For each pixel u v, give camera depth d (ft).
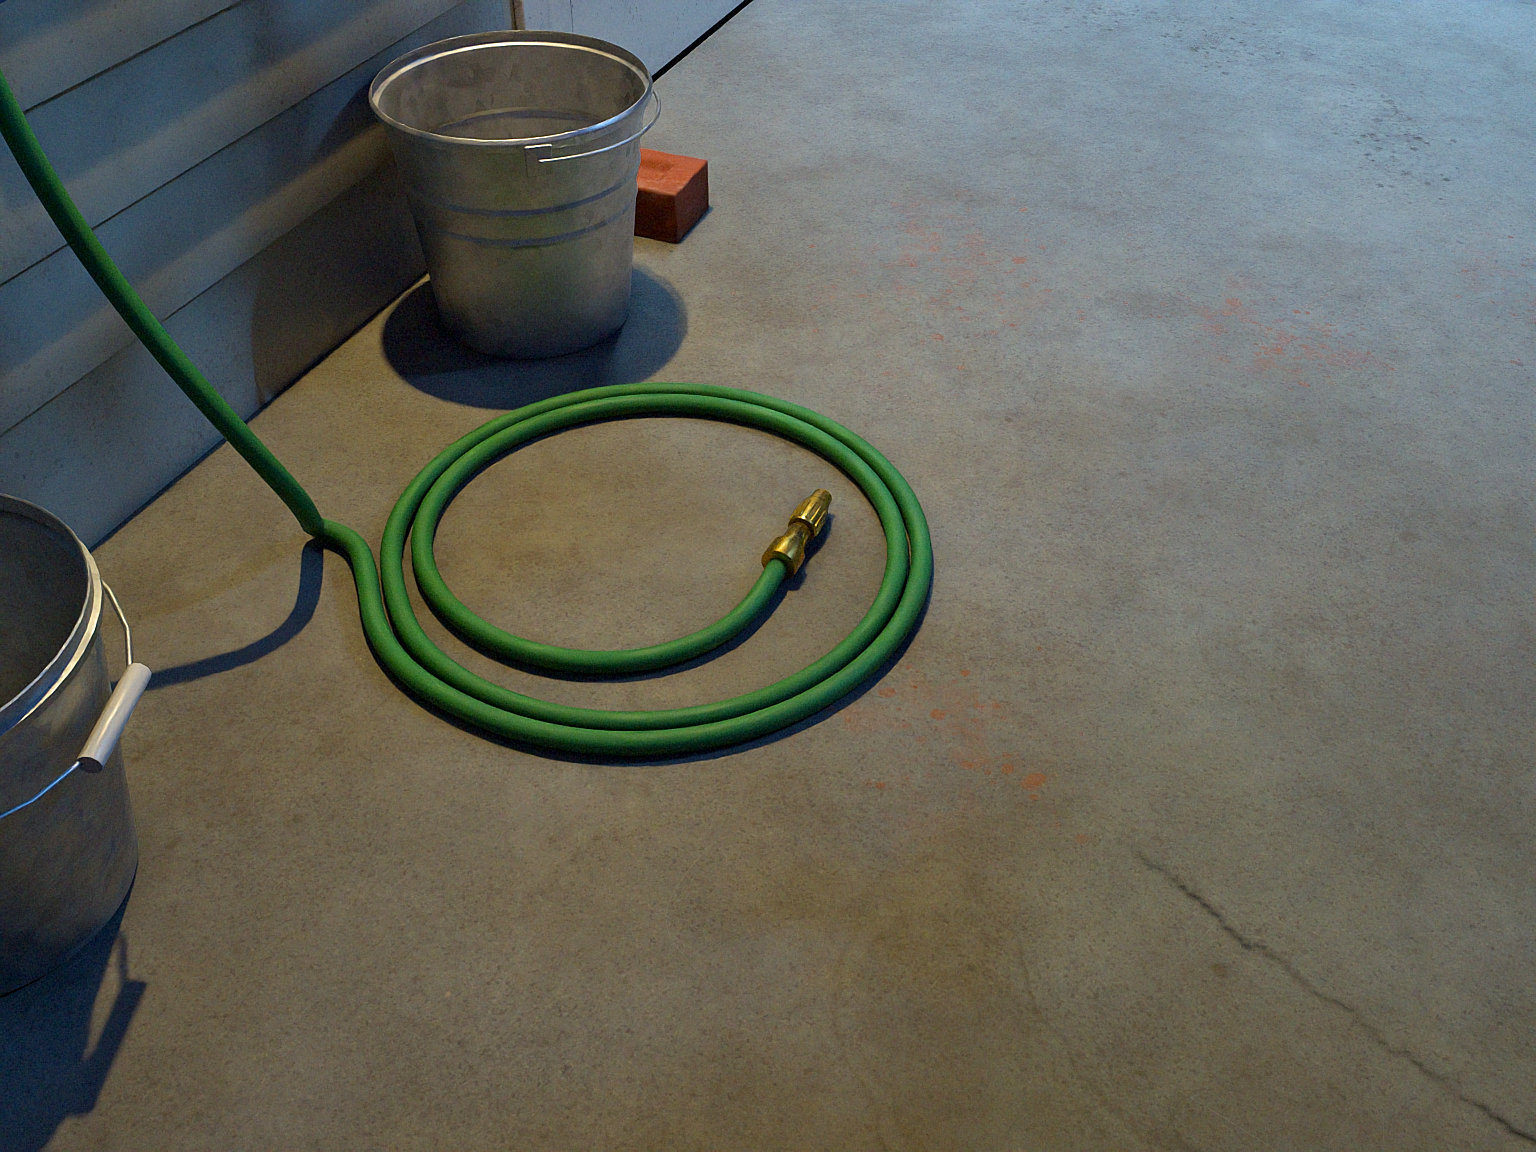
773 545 4.169
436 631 4.034
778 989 3.184
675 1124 2.946
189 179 4.250
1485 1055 3.077
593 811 3.557
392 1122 2.944
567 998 3.163
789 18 7.536
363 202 5.071
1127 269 5.590
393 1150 2.900
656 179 5.737
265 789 3.601
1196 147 6.411
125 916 3.314
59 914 3.104
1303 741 3.750
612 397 4.803
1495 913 3.351
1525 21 7.587
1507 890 3.400
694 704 3.832
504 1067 3.038
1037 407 4.882
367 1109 2.965
